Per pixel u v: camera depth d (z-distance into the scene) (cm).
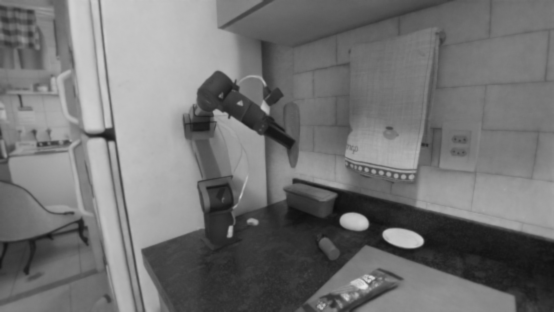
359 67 63.5
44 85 264.3
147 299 76.5
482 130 51.0
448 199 58.1
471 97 51.7
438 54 55.2
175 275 50.5
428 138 56.8
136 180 70.7
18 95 250.9
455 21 51.6
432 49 50.7
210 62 82.2
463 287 42.9
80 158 170.9
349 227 68.3
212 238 62.0
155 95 71.5
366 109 61.9
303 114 90.6
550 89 41.6
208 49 81.1
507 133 47.7
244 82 92.6
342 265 52.6
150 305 77.4
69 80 161.1
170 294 44.8
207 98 52.2
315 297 42.8
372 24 66.0
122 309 71.6
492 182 50.8
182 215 81.8
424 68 52.1
